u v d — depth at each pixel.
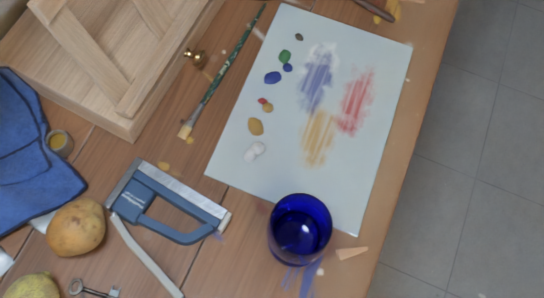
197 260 0.884
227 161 0.960
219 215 0.898
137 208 0.905
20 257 0.888
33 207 0.906
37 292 0.799
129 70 0.996
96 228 0.854
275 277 0.869
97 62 0.909
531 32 2.016
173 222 0.915
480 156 1.784
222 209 0.903
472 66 1.950
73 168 0.943
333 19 1.109
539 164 1.766
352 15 1.113
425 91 1.027
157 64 0.961
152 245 0.896
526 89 1.901
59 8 0.842
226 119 1.006
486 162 1.774
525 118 1.847
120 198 0.914
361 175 0.944
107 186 0.946
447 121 1.848
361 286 0.859
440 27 1.096
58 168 0.952
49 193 0.936
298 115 1.001
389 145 0.976
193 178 0.952
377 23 1.103
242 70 1.055
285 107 1.009
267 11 1.121
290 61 1.056
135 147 0.981
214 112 1.013
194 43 1.068
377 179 0.946
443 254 1.634
